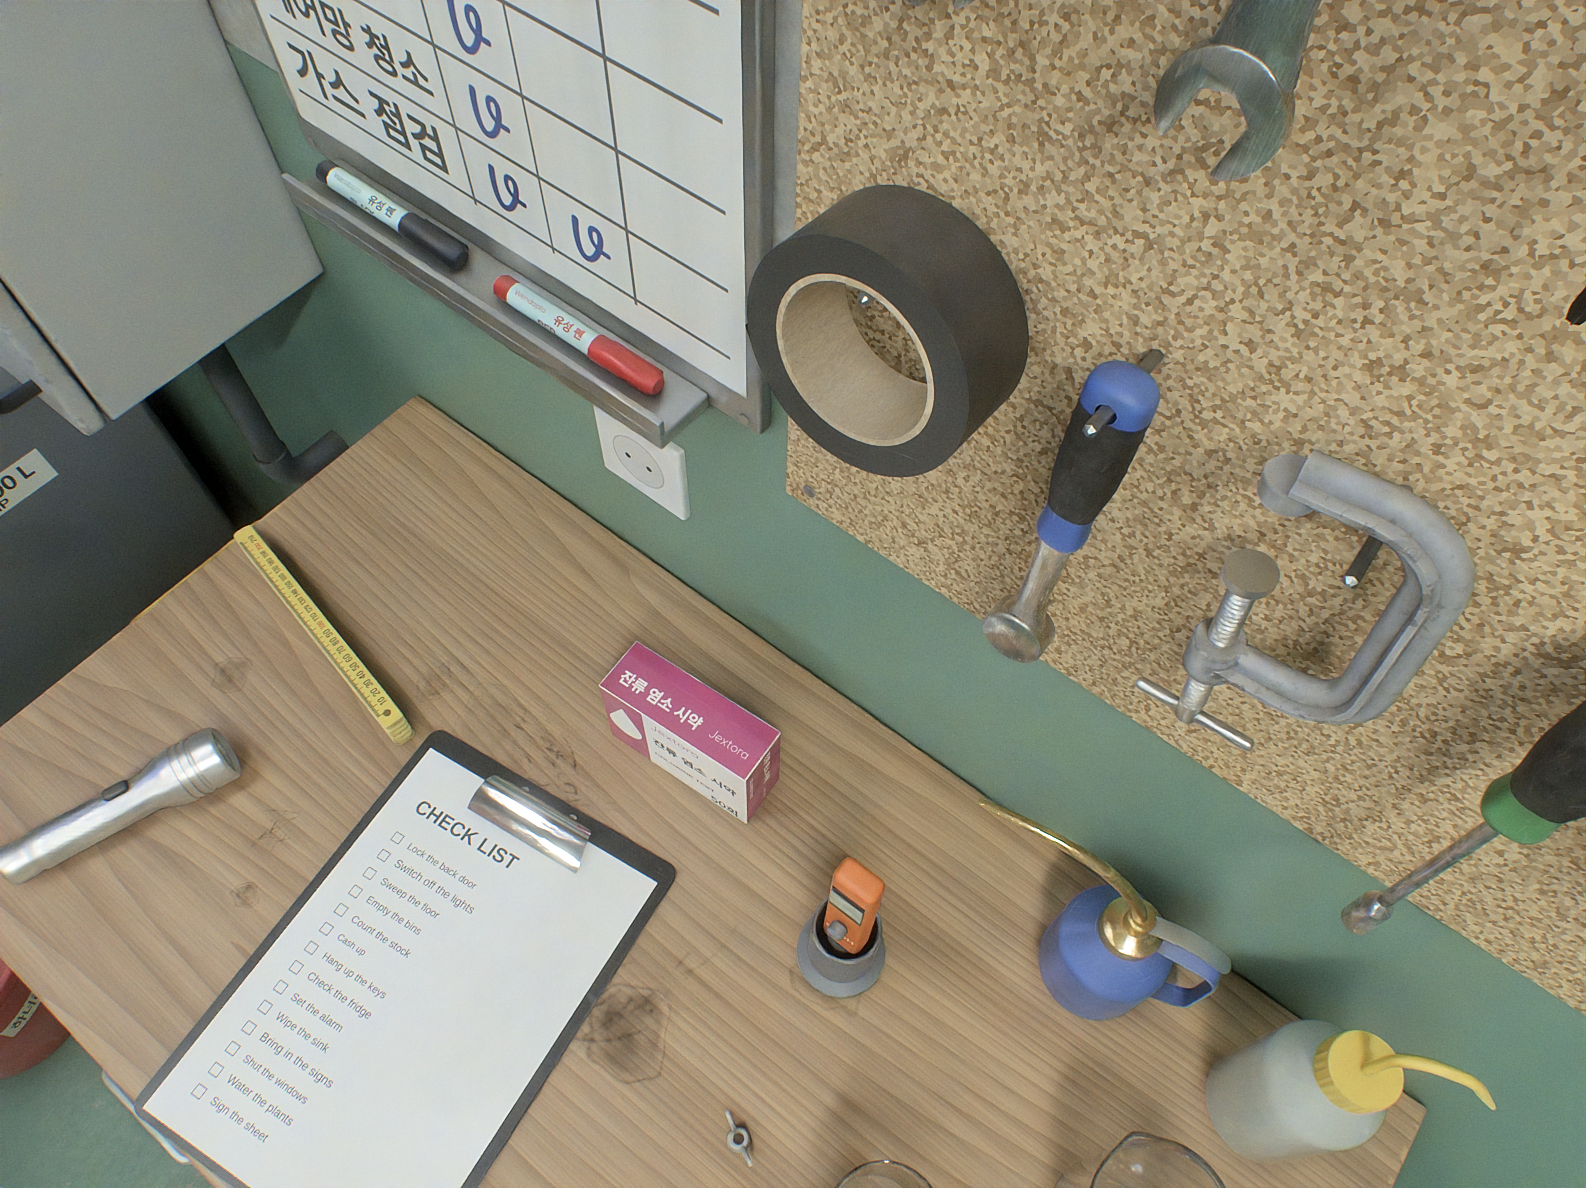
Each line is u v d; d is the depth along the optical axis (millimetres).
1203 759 646
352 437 1326
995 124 434
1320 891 688
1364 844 605
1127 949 726
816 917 771
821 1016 806
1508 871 547
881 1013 808
